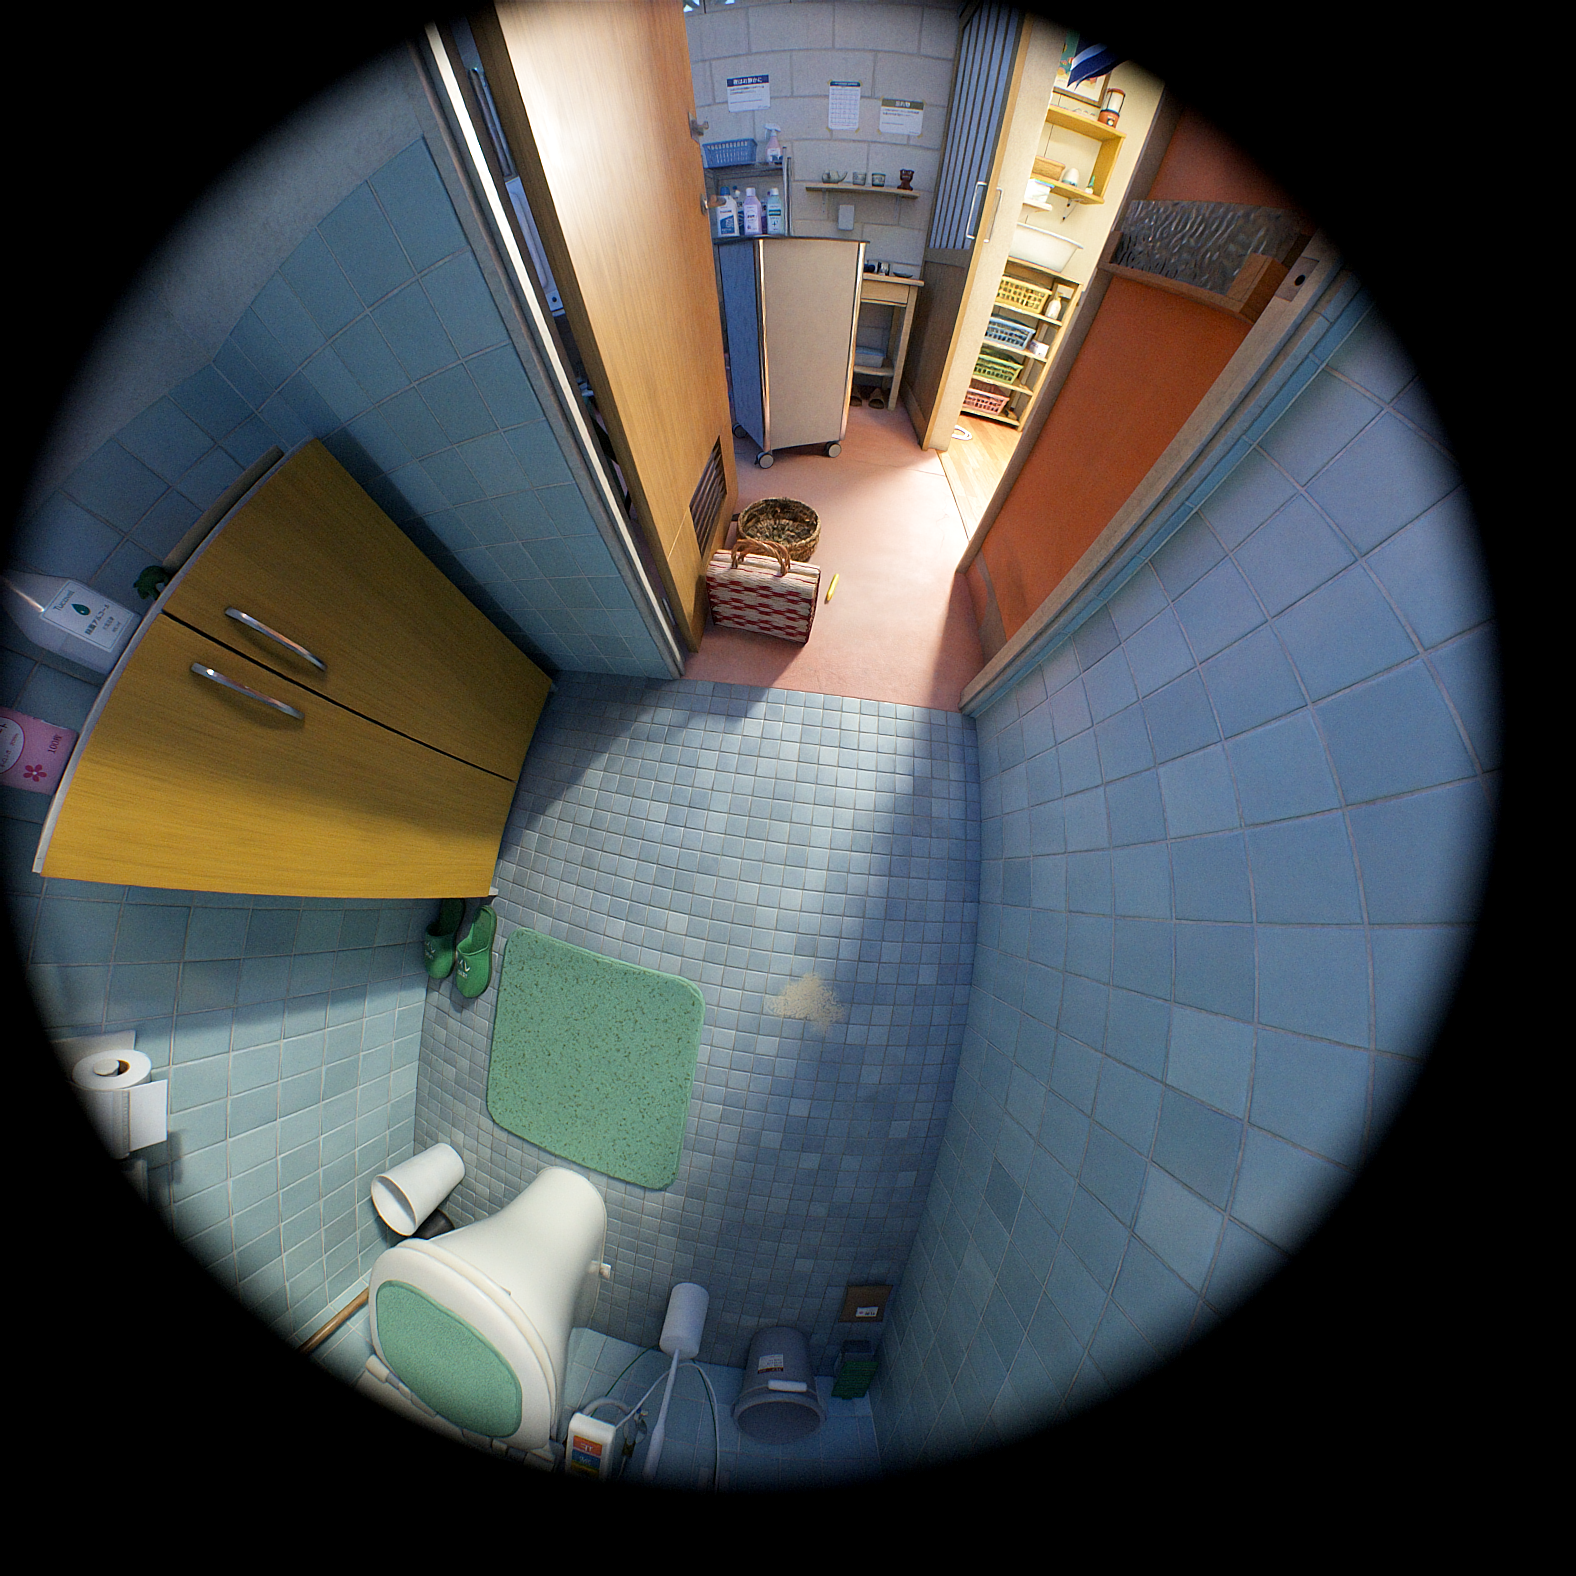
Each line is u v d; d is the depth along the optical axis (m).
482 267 0.151
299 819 0.296
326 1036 0.355
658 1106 0.553
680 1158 0.499
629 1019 0.638
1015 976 0.494
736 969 0.686
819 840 0.785
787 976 0.675
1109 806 0.382
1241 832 0.180
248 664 0.220
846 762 0.850
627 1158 0.496
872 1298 0.284
